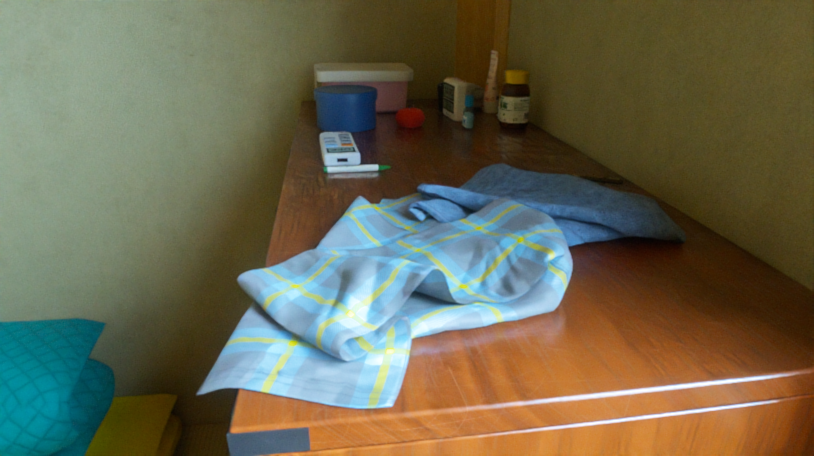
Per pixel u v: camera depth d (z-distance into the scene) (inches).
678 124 24.90
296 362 13.62
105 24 45.88
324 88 39.39
